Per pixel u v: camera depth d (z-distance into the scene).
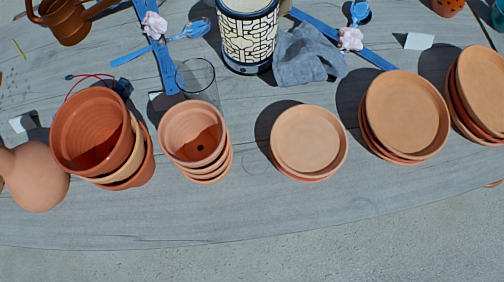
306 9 0.714
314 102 0.620
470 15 0.717
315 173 0.522
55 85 0.661
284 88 0.634
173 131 0.436
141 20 0.663
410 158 0.499
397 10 0.713
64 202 0.555
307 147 0.543
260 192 0.557
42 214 0.545
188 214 0.545
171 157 0.390
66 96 0.643
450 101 0.577
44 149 0.487
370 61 0.655
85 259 1.250
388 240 1.253
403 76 0.569
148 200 0.556
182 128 0.451
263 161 0.578
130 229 0.536
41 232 0.530
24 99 0.652
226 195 0.557
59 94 0.651
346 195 0.549
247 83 0.641
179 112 0.431
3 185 0.568
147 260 1.255
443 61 0.654
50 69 0.681
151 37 0.642
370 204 0.541
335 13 0.708
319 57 0.579
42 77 0.673
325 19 0.701
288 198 0.551
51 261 1.237
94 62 0.679
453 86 0.560
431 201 0.536
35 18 0.649
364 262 1.224
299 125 0.559
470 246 1.203
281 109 0.617
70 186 0.568
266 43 0.567
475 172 0.551
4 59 0.712
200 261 1.252
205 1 0.706
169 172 0.575
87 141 0.465
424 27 0.693
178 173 0.574
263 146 0.589
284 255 1.253
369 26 0.692
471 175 0.549
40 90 0.659
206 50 0.675
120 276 1.224
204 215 0.544
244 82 0.642
